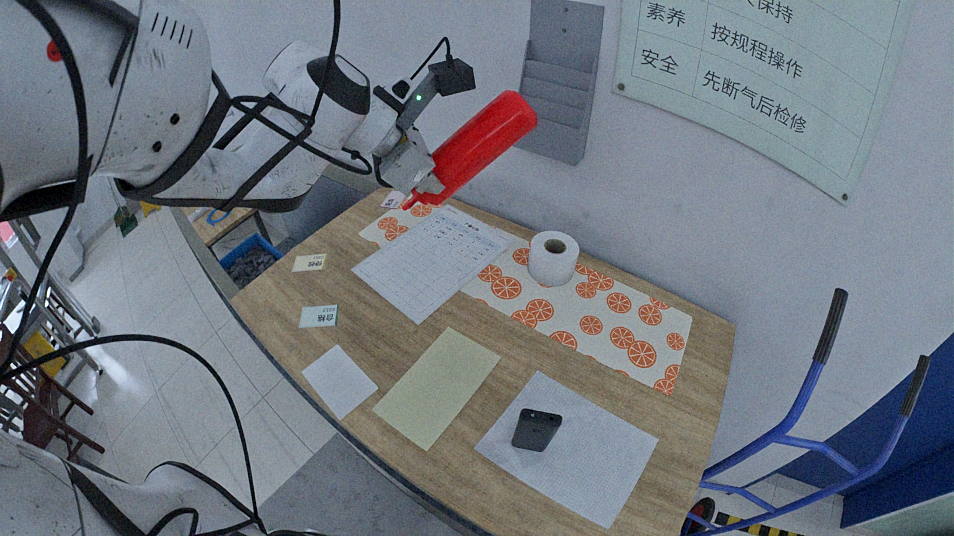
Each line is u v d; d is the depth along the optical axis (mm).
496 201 868
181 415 1224
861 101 228
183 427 1179
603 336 605
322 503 484
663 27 408
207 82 135
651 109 518
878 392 374
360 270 717
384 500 504
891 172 234
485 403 520
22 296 657
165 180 152
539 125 621
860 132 256
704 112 455
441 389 535
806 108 320
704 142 490
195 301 1778
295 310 640
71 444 766
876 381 376
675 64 437
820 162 346
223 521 175
